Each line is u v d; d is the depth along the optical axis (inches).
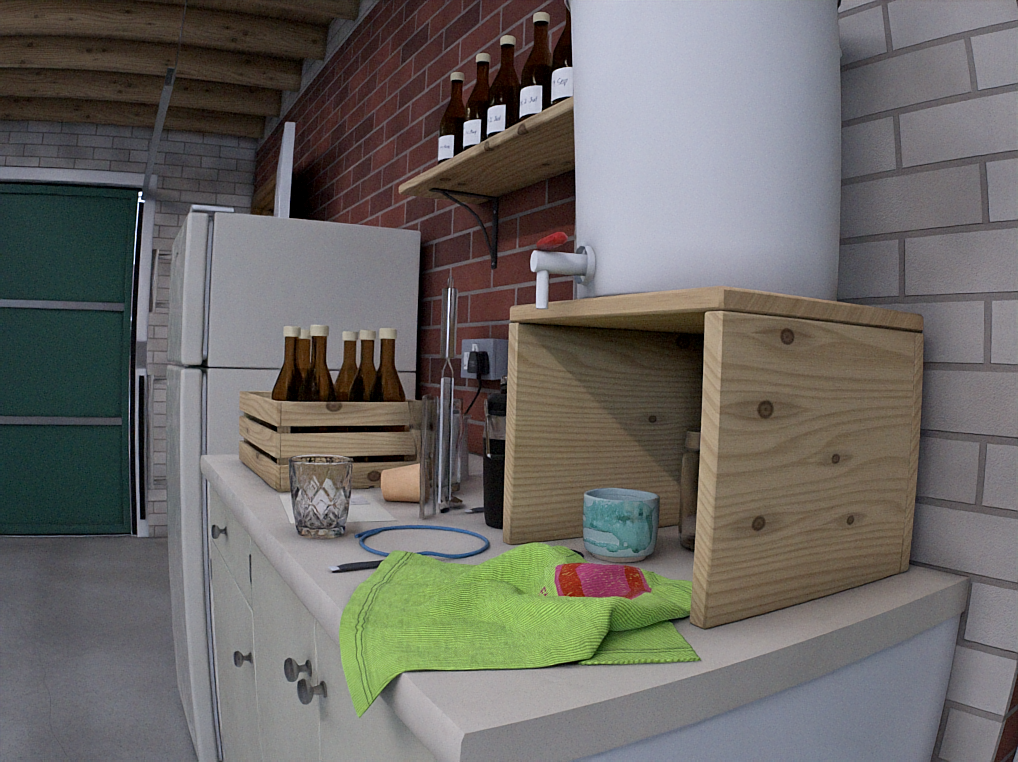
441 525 37.63
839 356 25.80
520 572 27.19
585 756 17.77
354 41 104.63
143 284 161.85
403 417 48.70
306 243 70.15
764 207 25.72
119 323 161.43
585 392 35.61
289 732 34.73
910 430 28.52
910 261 30.63
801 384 24.74
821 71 26.50
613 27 27.49
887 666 24.70
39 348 152.03
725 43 25.37
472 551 31.93
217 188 168.72
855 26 32.44
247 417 56.21
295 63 133.71
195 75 124.41
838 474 26.03
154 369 163.20
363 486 47.50
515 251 61.45
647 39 26.44
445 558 31.22
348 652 21.06
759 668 20.66
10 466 148.89
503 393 38.46
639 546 30.98
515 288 61.35
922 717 26.70
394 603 24.55
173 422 72.38
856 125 32.91
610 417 36.41
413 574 27.58
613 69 27.63
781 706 21.58
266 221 68.11
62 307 153.66
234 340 67.08
